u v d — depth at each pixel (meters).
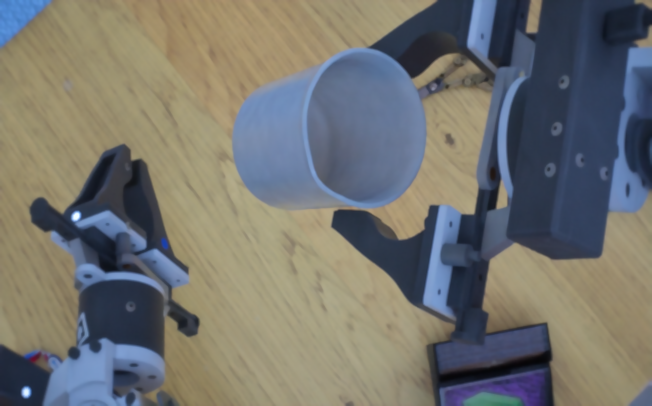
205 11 0.864
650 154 0.453
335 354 0.828
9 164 0.847
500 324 0.831
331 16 0.863
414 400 0.823
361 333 0.830
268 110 0.552
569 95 0.396
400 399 0.823
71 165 0.847
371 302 0.833
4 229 0.840
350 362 0.827
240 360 0.827
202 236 0.840
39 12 0.864
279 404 0.822
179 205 0.843
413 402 0.823
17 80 0.856
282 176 0.547
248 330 0.830
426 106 0.854
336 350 0.828
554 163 0.393
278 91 0.553
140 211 0.733
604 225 0.401
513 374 0.790
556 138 0.396
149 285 0.670
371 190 0.557
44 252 0.837
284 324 0.831
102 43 0.860
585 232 0.394
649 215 0.843
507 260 0.838
